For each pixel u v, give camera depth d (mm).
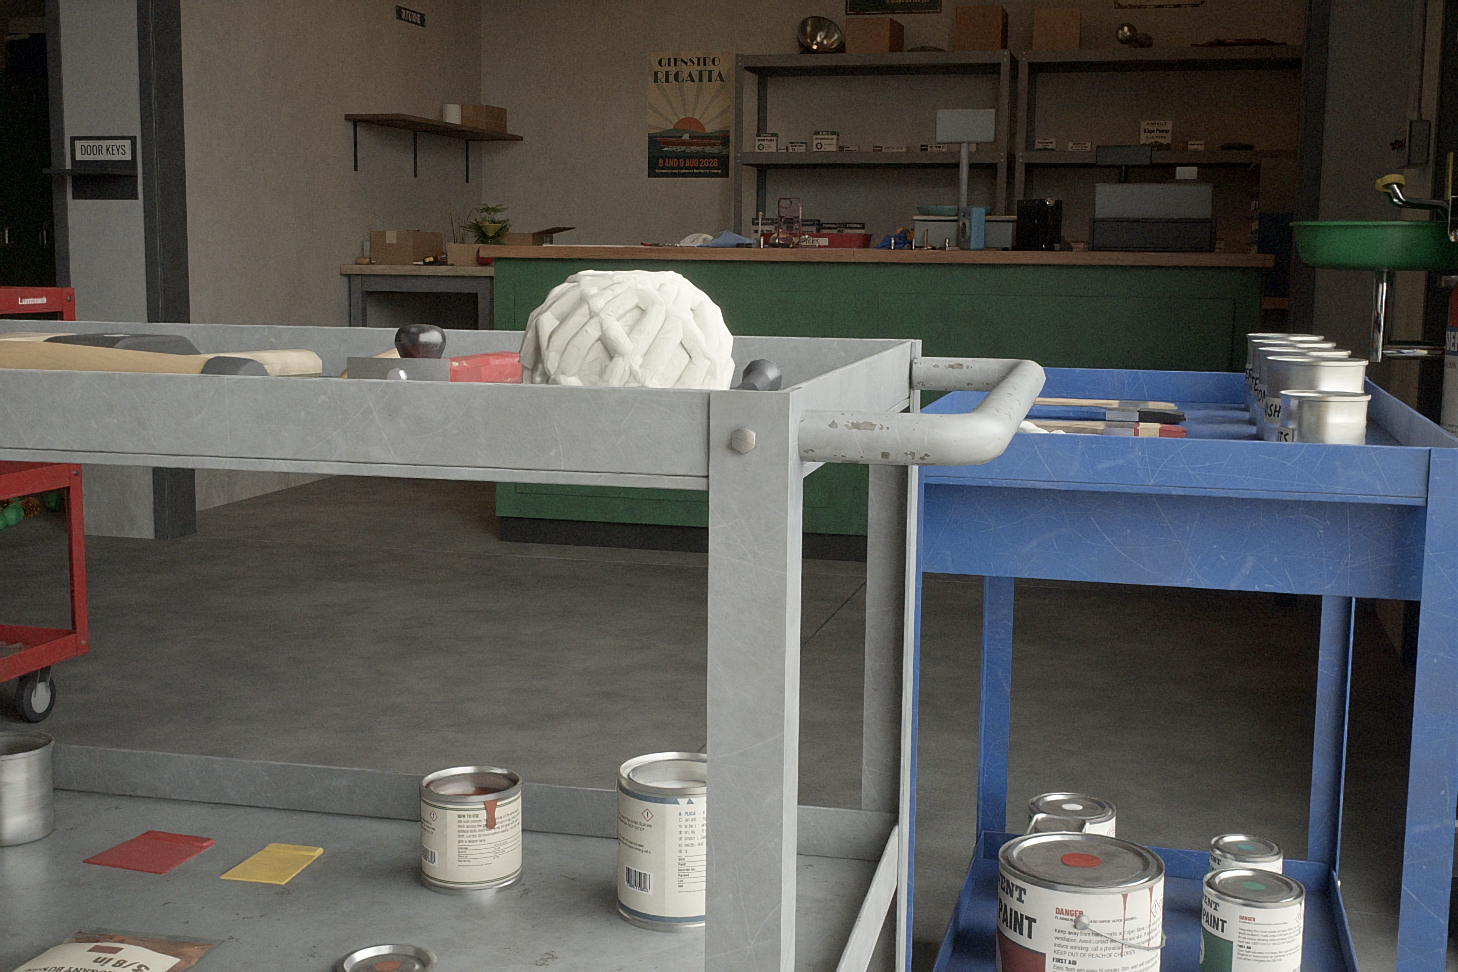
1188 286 4907
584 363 822
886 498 1249
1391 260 2619
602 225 8381
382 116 7049
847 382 922
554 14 8307
